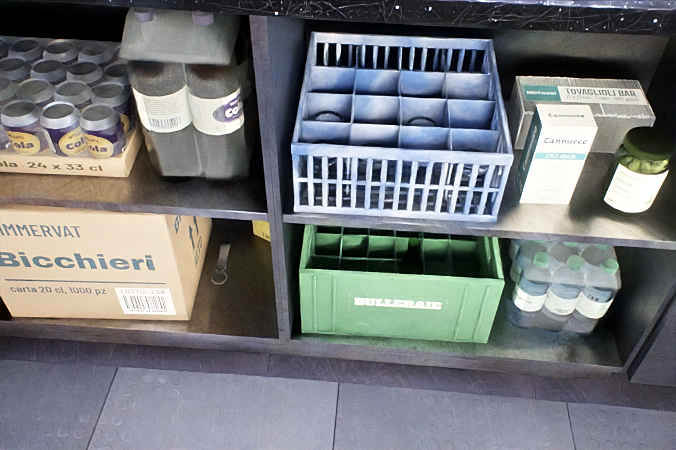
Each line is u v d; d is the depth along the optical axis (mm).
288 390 1444
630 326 1340
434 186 1070
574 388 1467
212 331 1405
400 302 1312
